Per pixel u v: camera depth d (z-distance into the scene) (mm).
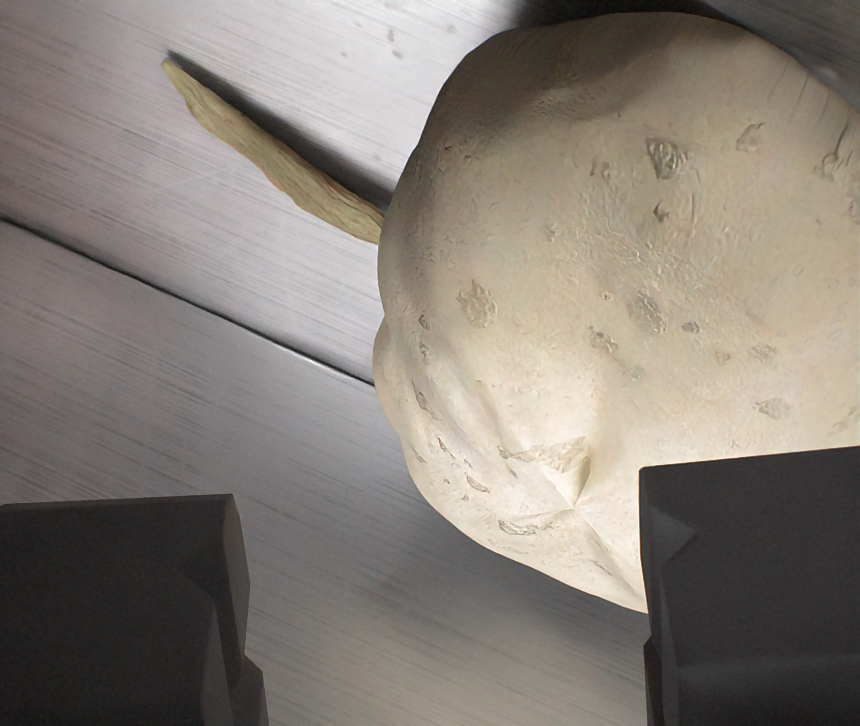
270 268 432
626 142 314
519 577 431
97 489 430
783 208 312
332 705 414
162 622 86
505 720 416
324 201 397
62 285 451
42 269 452
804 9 321
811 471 92
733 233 314
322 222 413
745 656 82
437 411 358
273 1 369
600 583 389
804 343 320
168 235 438
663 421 333
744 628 83
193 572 91
